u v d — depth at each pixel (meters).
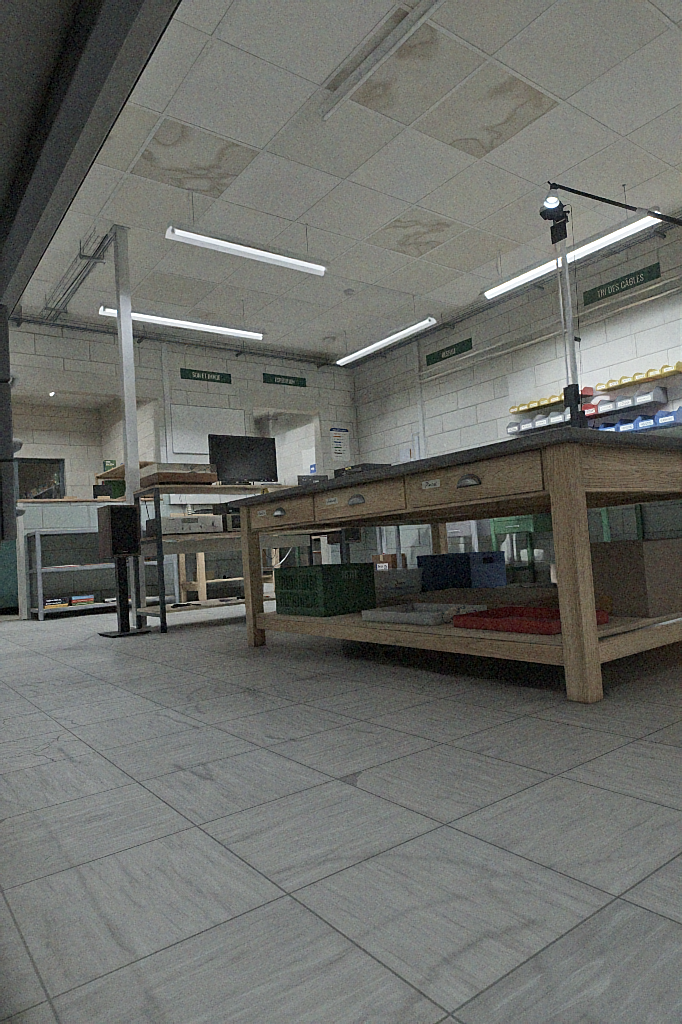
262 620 3.152
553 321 6.047
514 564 6.475
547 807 1.083
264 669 2.555
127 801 1.241
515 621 1.970
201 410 7.156
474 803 1.120
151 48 0.518
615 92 3.593
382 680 2.194
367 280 5.904
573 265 5.868
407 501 2.294
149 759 1.495
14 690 2.471
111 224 4.624
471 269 5.816
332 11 2.922
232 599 4.718
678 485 2.142
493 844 0.965
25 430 9.398
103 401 9.644
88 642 3.853
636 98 3.655
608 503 3.126
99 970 0.730
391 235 5.074
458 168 4.223
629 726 1.496
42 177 0.612
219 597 7.112
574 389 3.538
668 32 3.179
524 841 0.968
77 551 6.261
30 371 6.143
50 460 9.656
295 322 6.855
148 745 1.609
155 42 0.512
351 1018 0.628
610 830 0.985
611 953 0.699
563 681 1.996
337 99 3.439
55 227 0.780
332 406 8.270
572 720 1.575
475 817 1.063
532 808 1.083
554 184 3.478
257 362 7.656
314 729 1.651
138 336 6.679
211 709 1.944
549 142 4.010
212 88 3.351
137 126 3.603
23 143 0.622
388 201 4.569
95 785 1.343
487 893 0.833
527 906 0.798
